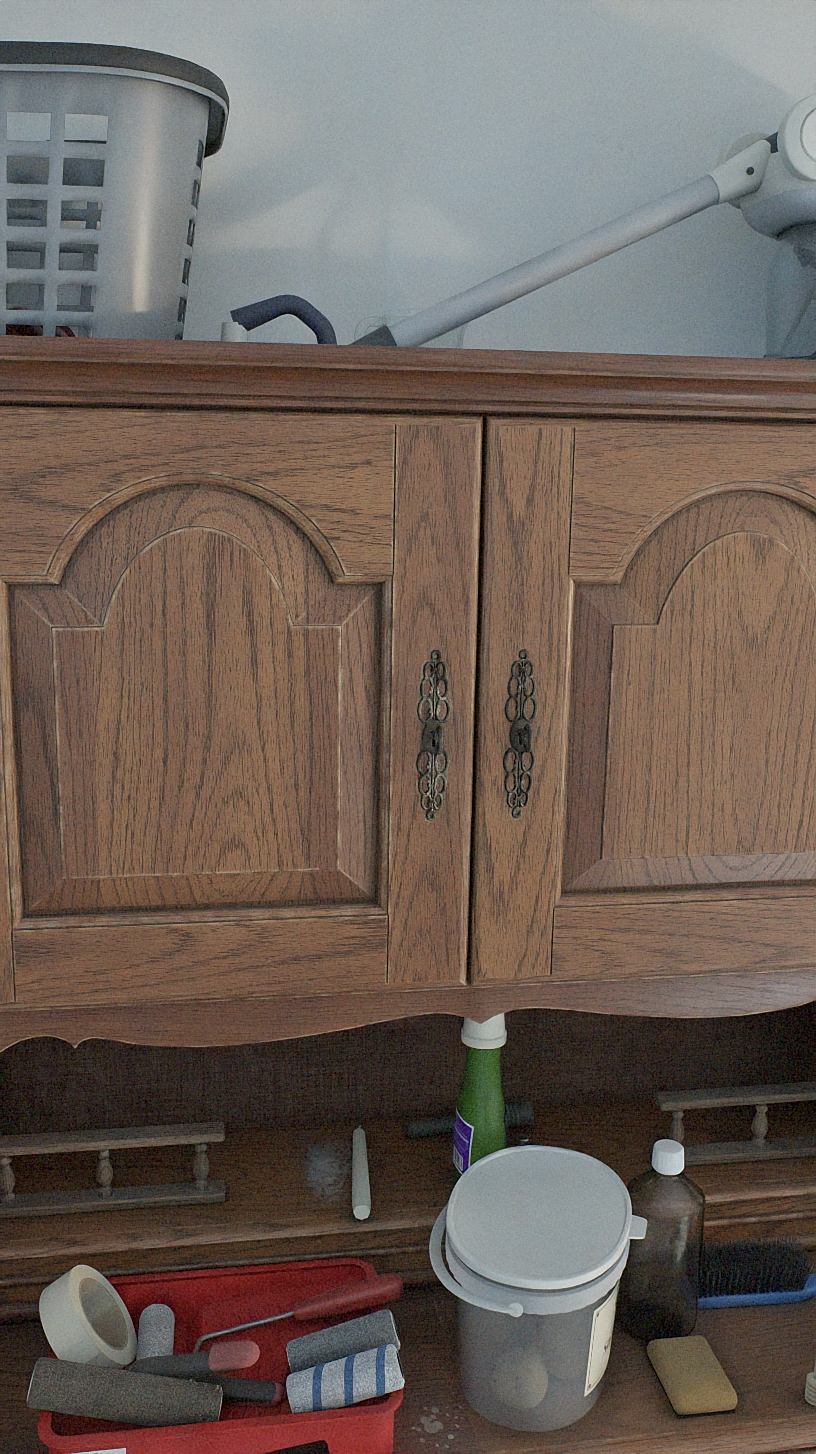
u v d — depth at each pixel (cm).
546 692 119.2
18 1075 157.7
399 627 115.7
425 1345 138.5
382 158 143.8
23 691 112.6
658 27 145.5
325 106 141.6
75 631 111.3
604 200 148.7
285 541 113.4
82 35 136.2
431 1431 126.2
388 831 119.8
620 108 146.8
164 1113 161.8
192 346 104.9
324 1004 128.9
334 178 143.4
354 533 113.2
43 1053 157.6
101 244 109.8
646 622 119.9
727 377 113.1
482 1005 131.7
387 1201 148.2
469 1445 124.5
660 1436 126.0
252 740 115.9
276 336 146.0
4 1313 139.4
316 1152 158.2
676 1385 129.5
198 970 119.5
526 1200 133.8
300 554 113.9
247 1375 129.2
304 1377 122.3
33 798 114.6
